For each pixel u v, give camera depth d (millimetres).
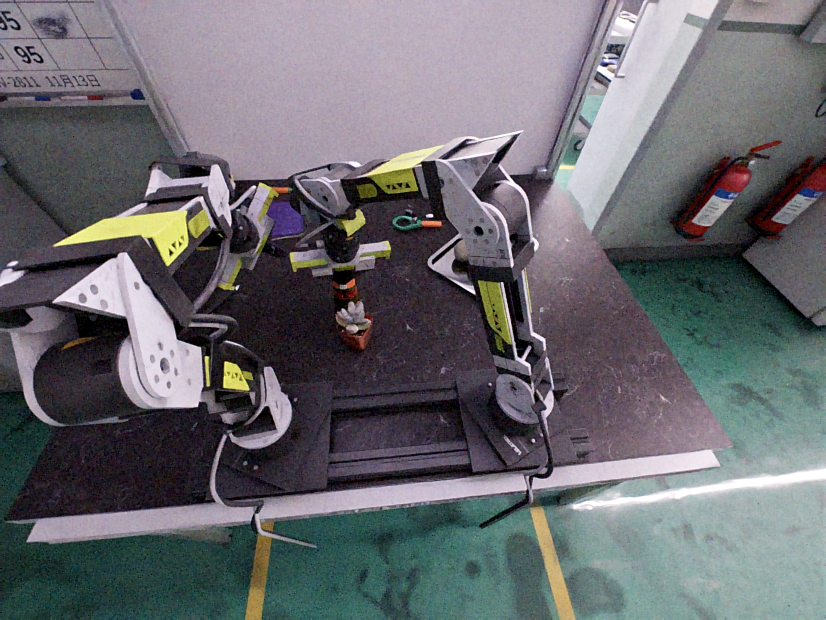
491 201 327
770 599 1084
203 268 871
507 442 558
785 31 1209
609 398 682
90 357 200
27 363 197
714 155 1596
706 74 1303
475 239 351
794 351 1732
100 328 253
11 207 1298
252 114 987
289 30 843
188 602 1030
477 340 760
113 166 1346
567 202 1132
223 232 385
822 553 1170
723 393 1562
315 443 560
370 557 1123
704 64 1274
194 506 537
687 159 1599
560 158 1160
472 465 547
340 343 741
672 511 1242
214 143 1039
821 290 1765
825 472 1348
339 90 962
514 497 1253
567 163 2924
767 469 1349
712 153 1586
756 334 1794
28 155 1276
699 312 1879
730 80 1330
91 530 510
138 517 524
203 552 1112
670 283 2019
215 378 300
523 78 986
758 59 1277
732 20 1168
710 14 1148
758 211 1887
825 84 1376
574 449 575
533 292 862
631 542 1176
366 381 686
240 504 458
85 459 571
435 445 571
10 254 1286
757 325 1835
